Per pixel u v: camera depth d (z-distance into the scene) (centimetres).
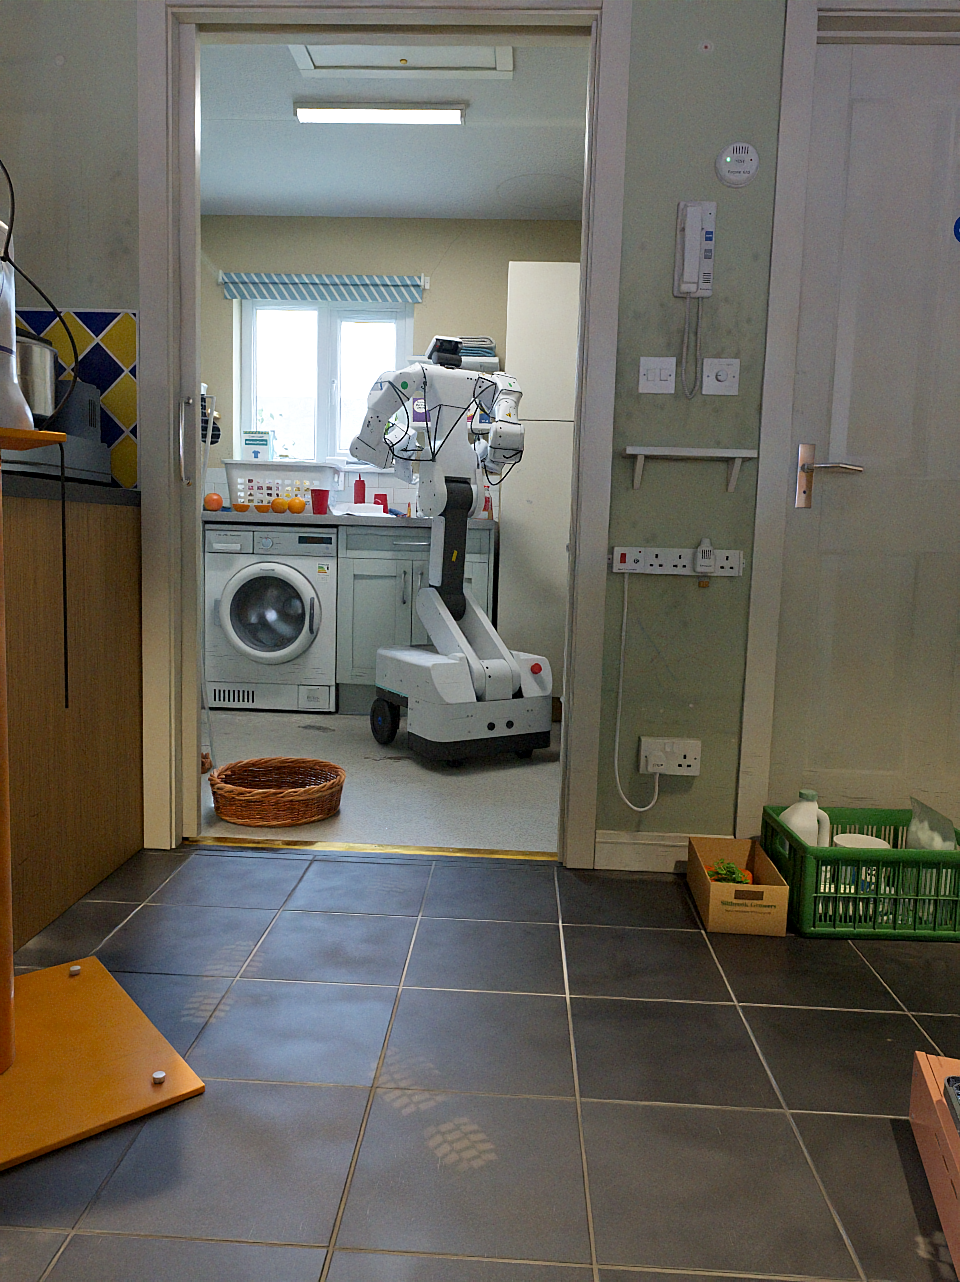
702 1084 137.6
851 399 222.4
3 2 212.6
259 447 453.3
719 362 212.7
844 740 231.0
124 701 217.3
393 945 181.0
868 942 189.0
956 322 219.1
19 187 216.8
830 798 232.4
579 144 350.4
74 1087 130.0
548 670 338.8
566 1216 109.9
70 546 188.6
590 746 222.7
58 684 185.7
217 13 211.2
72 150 215.3
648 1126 127.3
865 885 189.0
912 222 217.5
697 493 216.8
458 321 441.0
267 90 315.1
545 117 328.9
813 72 206.0
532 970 172.2
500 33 217.0
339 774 267.1
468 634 351.8
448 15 209.2
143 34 210.3
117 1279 98.7
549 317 383.9
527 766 326.3
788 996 165.3
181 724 233.9
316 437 463.8
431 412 347.5
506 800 283.2
